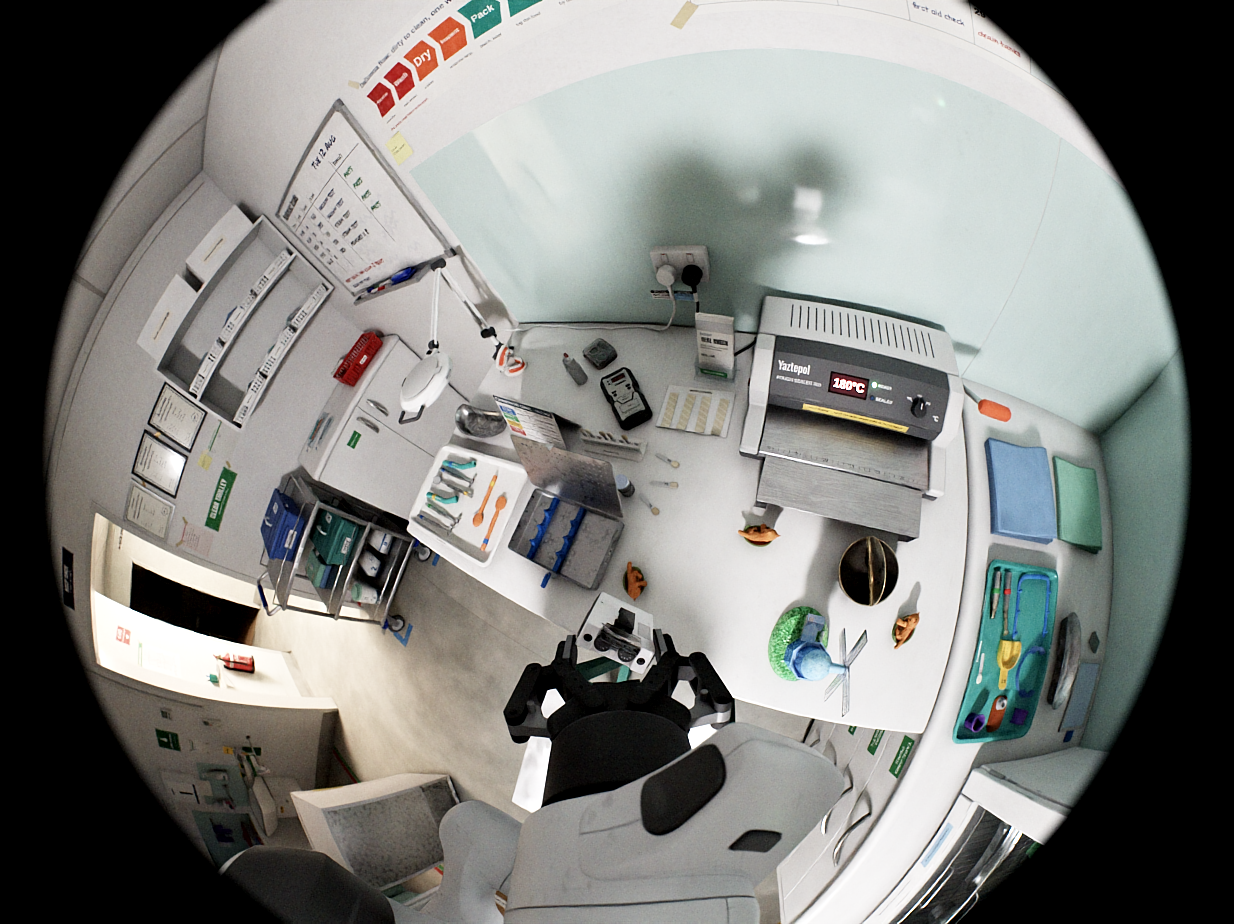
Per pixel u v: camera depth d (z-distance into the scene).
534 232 0.663
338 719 1.515
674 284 0.687
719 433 0.636
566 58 0.270
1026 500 0.325
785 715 0.979
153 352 0.385
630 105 0.337
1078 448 0.278
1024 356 0.330
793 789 0.057
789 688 0.411
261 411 1.121
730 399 0.665
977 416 0.451
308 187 0.549
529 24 0.204
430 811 0.896
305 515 1.138
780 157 0.341
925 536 0.425
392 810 0.741
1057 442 0.323
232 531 1.001
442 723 1.352
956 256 0.304
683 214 0.514
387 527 1.799
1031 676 0.194
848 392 0.466
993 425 0.427
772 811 0.054
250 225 0.629
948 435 0.390
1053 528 0.260
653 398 0.731
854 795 0.365
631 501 0.644
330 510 1.212
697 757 0.072
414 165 0.513
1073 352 0.213
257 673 1.351
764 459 0.571
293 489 1.306
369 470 1.480
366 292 1.058
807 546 0.502
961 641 0.319
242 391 0.988
